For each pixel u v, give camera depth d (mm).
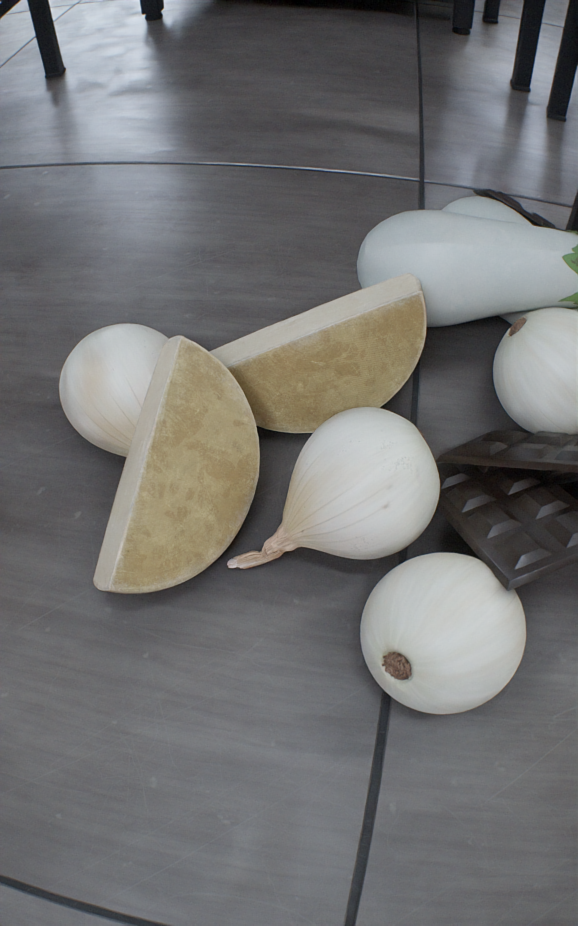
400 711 321
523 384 355
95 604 363
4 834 295
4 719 329
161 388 341
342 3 858
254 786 306
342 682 332
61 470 412
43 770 314
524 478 336
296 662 339
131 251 523
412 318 356
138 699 333
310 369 375
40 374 457
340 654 340
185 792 306
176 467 341
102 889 279
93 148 625
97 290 500
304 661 339
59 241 540
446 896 268
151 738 322
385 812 294
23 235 550
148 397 355
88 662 345
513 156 585
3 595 368
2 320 491
